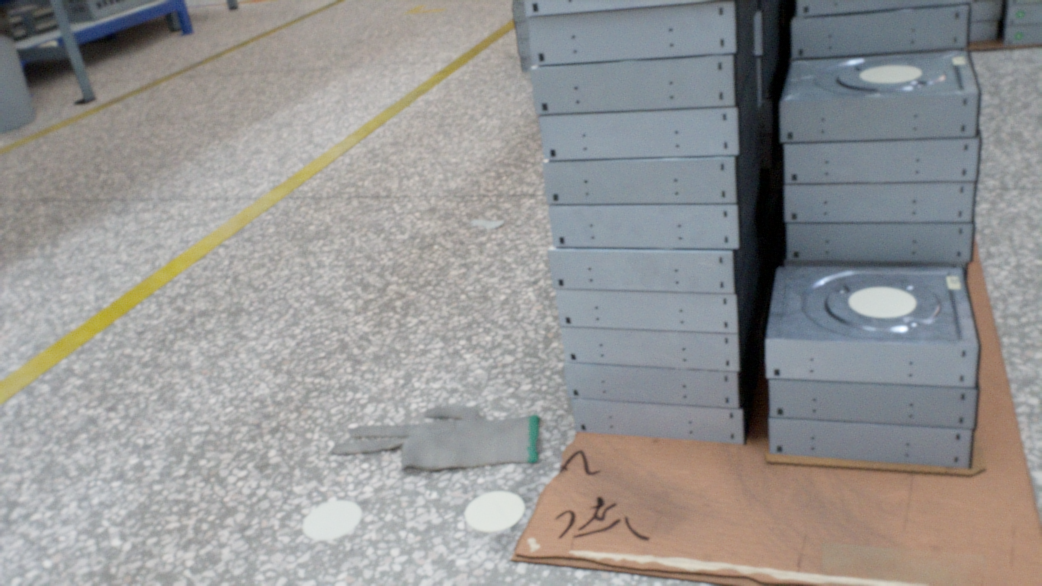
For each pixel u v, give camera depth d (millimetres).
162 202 1855
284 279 1437
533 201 1583
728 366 874
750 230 911
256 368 1199
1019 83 1772
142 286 1487
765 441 911
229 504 953
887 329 820
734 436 911
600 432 958
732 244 813
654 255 839
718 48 742
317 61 2876
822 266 963
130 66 3230
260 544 891
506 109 2110
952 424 817
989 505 795
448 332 1213
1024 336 1023
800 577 751
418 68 2600
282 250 1544
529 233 1464
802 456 878
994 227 1262
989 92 1751
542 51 787
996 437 871
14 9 3232
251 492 966
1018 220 1271
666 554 794
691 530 816
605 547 812
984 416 900
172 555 895
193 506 958
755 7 838
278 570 855
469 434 979
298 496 948
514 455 948
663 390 910
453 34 2958
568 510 860
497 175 1725
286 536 896
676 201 812
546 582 795
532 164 1752
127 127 2451
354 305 1322
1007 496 801
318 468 986
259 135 2203
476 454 956
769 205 1207
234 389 1159
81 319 1409
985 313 1062
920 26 963
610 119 797
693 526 820
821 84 930
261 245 1577
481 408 1044
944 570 738
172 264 1553
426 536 867
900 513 800
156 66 3165
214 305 1388
